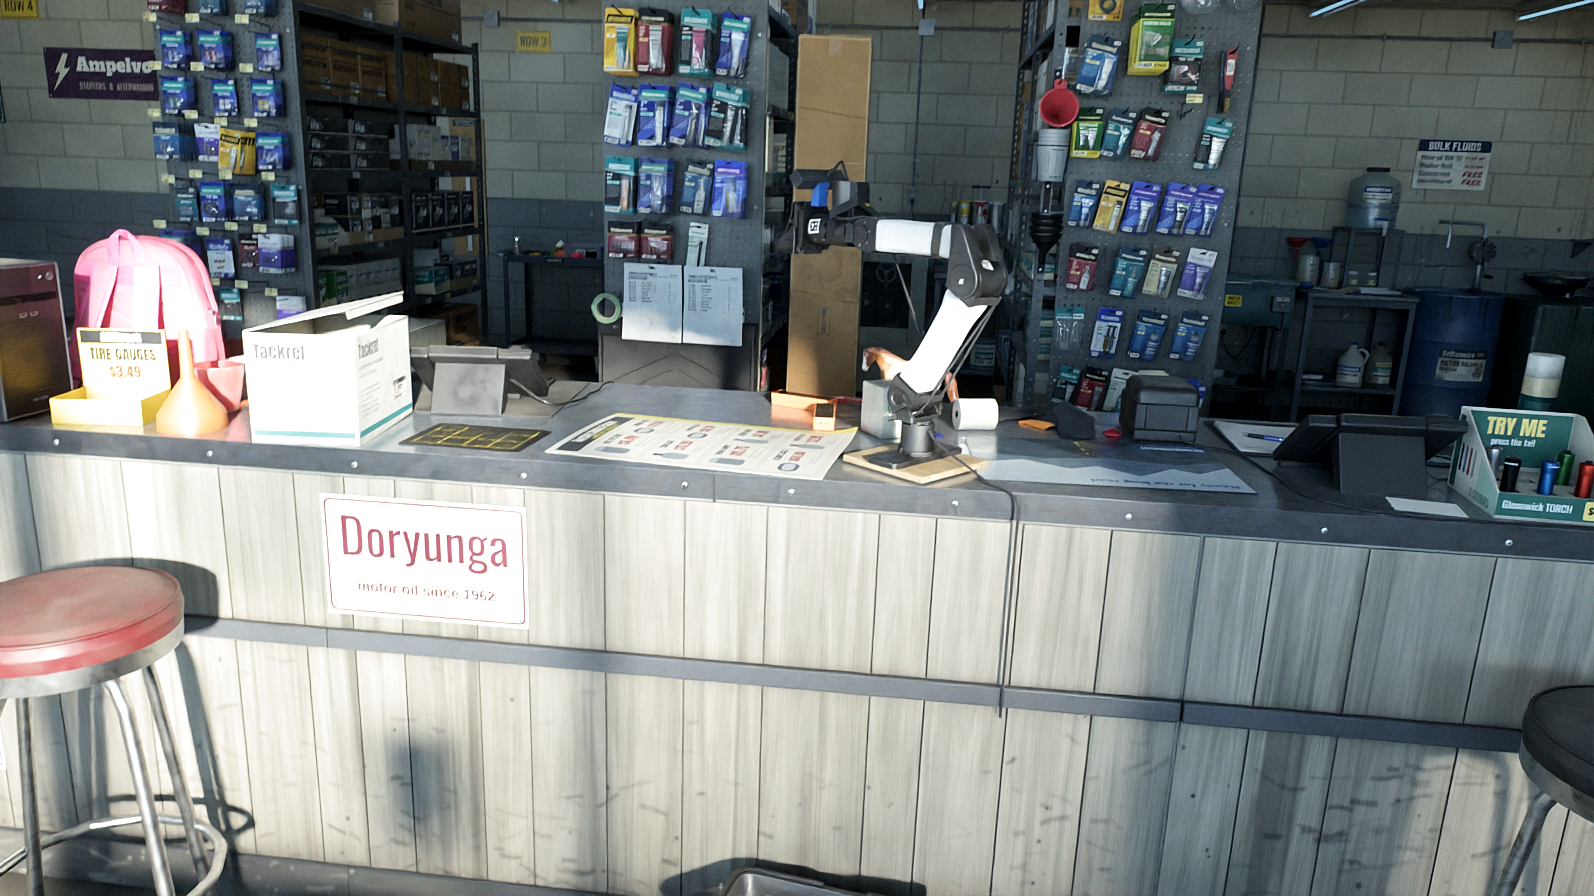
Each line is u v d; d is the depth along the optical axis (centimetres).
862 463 199.8
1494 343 687.5
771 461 200.3
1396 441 195.8
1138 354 406.9
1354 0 675.6
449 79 576.5
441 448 203.3
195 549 210.1
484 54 776.5
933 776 202.6
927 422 199.4
